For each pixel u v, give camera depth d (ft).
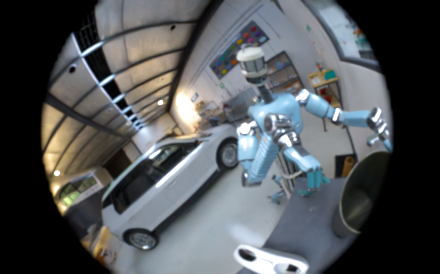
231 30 8.486
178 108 33.151
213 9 6.888
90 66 3.708
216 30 9.424
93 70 4.452
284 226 0.937
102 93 8.109
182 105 29.627
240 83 13.155
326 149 3.186
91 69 4.093
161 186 4.410
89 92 5.663
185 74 19.572
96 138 12.974
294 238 0.651
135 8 2.528
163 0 3.409
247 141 1.716
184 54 14.573
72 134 5.319
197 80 18.460
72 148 6.030
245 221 3.230
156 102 27.157
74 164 7.423
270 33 6.398
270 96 1.696
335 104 2.930
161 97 26.963
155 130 39.741
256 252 0.397
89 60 3.109
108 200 2.747
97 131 12.228
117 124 18.160
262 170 1.119
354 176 0.328
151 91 19.800
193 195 5.268
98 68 4.957
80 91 4.156
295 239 0.627
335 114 1.068
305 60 5.968
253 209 3.584
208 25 9.325
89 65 3.498
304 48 5.251
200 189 5.590
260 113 1.699
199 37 11.449
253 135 1.912
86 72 3.601
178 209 4.617
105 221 2.012
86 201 3.873
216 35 10.005
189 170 5.393
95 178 9.138
